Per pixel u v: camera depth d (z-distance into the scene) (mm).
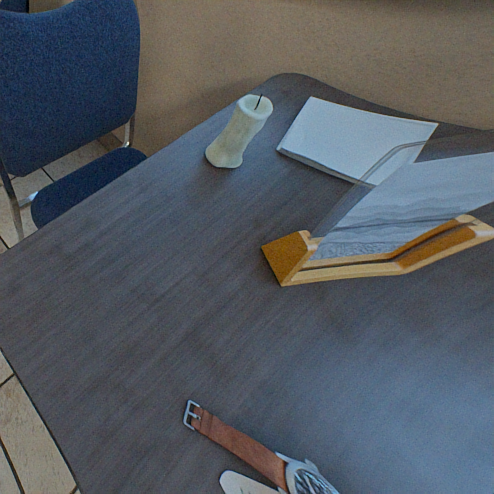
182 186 521
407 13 607
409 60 624
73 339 399
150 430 356
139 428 357
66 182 863
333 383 389
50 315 412
